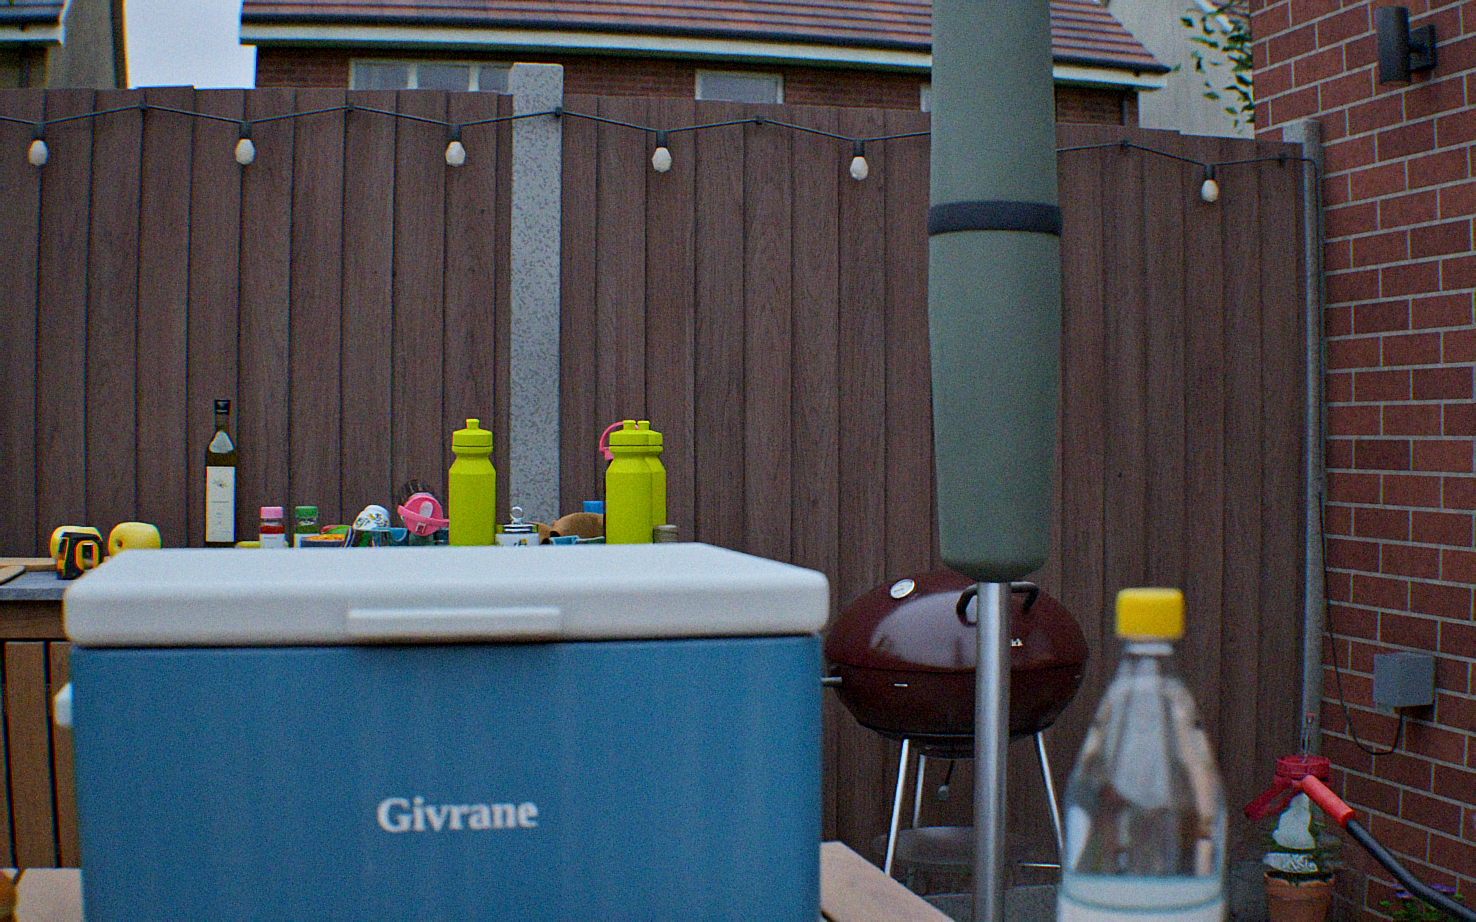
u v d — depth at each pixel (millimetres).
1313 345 3903
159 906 1094
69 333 3180
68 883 1396
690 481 3518
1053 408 1909
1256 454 3869
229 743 1106
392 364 3361
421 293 3367
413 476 3373
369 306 3340
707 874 1196
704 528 3536
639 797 1182
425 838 1143
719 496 3539
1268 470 3887
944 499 1920
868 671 2974
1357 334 3783
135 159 3202
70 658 1094
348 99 3321
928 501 3655
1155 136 3789
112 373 3207
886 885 1473
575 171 3442
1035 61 1876
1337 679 3799
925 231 3640
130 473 3217
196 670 1099
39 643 2486
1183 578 3835
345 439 3339
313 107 3300
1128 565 3790
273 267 3285
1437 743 3487
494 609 1142
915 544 3653
